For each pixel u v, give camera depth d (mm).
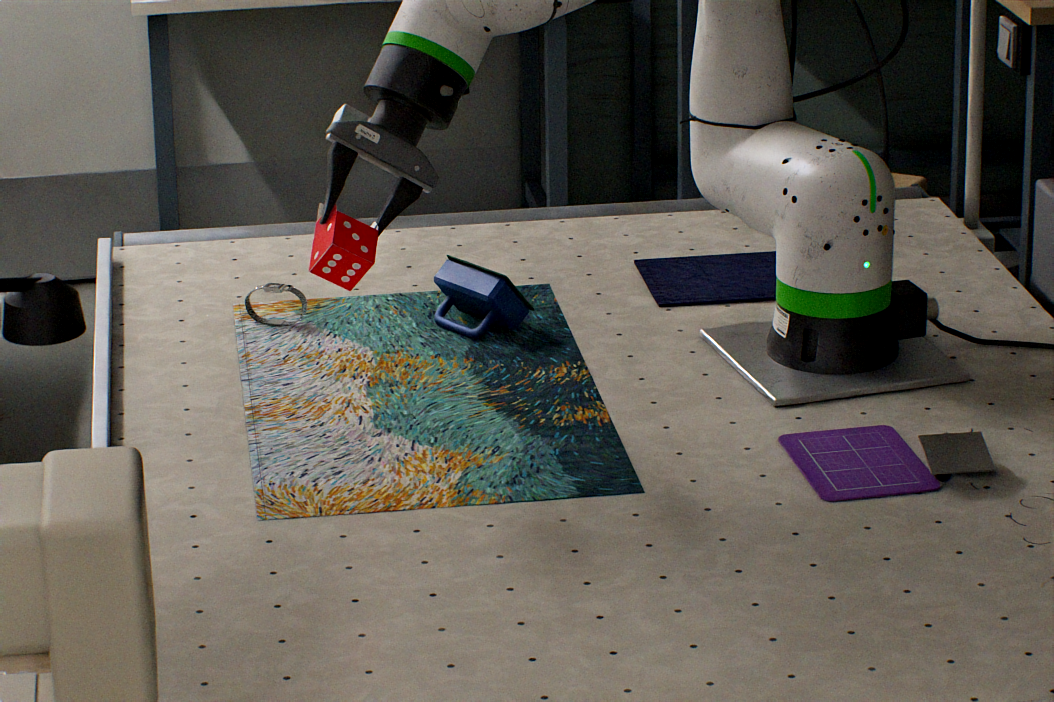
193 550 2654
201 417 2987
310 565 2617
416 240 3566
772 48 3103
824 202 2985
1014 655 2401
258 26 5722
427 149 5871
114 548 2063
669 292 3337
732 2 3078
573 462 2844
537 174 5847
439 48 2786
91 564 2065
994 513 2697
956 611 2490
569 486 2784
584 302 3322
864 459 2829
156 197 5824
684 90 5331
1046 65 4840
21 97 5704
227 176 5830
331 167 2789
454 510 2735
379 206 5902
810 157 3016
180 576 2597
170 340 3224
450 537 2673
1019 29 4844
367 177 5874
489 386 3057
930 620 2474
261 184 5847
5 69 5678
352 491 2783
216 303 3346
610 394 3029
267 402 3023
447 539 2669
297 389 3060
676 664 2404
